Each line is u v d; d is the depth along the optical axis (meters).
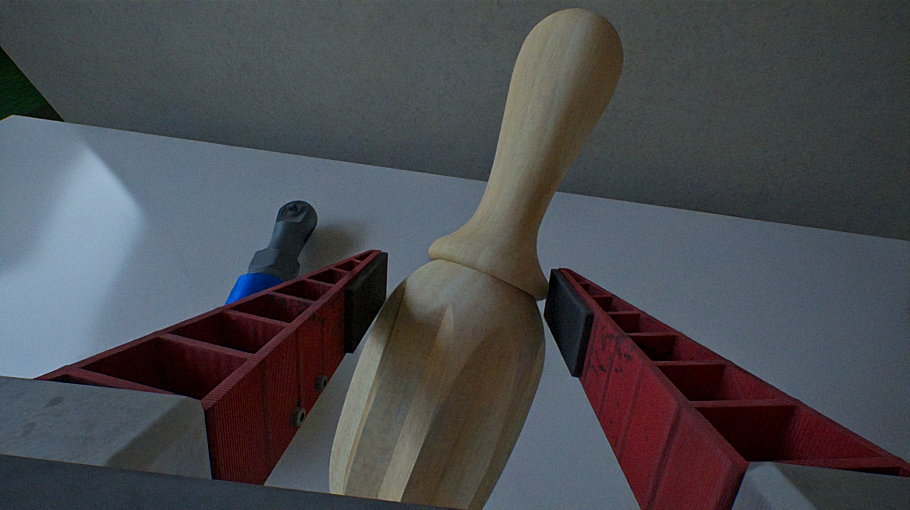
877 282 0.307
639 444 0.052
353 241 0.355
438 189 0.403
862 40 0.328
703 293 0.304
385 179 0.418
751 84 0.373
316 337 0.062
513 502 0.213
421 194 0.398
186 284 0.326
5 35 0.571
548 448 0.231
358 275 0.084
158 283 0.327
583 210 0.375
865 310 0.290
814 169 0.417
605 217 0.367
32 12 0.527
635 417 0.053
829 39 0.333
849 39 0.330
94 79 0.591
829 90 0.360
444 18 0.399
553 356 0.272
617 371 0.061
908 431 0.232
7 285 0.331
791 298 0.299
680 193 0.480
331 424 0.245
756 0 0.326
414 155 0.542
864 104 0.362
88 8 0.500
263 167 0.440
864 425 0.235
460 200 0.390
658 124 0.424
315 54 0.466
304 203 0.347
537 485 0.219
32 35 0.558
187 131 0.624
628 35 0.369
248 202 0.398
